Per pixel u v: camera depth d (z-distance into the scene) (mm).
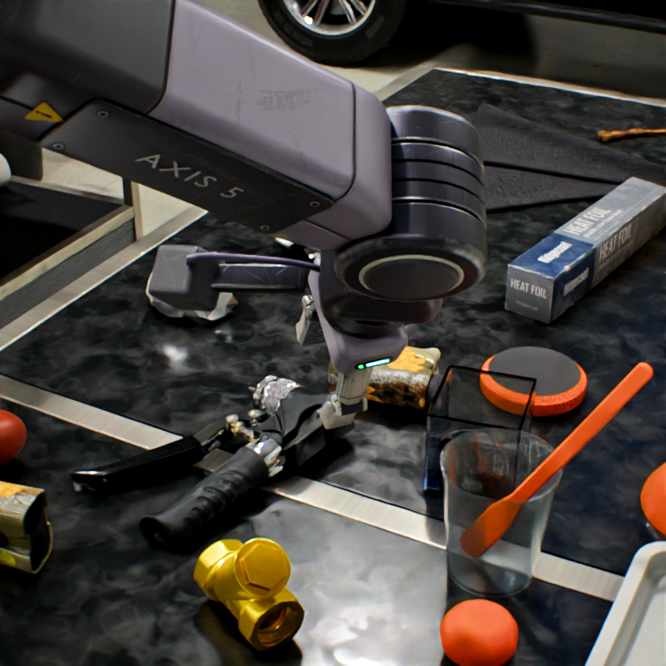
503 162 1518
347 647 752
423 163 394
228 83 332
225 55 334
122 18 307
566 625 766
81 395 1032
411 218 386
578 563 827
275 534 858
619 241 1238
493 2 4255
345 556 835
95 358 1090
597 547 839
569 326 1140
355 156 365
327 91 364
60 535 855
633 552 832
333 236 389
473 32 5347
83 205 2685
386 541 850
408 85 1866
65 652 744
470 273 407
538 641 753
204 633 764
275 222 377
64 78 294
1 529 790
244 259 462
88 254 2569
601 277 1226
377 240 387
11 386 1046
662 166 1472
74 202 2704
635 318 1154
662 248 1304
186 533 834
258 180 349
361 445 961
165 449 914
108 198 2719
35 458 944
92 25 298
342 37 4697
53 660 737
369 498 898
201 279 472
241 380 1054
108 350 1104
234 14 5706
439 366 1073
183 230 1353
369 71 4743
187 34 324
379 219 377
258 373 1065
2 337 1128
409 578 813
